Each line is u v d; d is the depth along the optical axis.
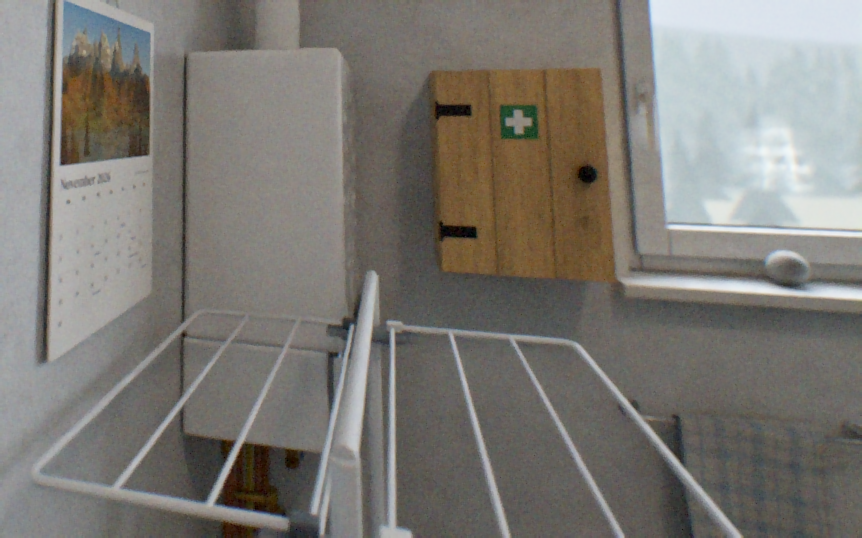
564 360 1.350
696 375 1.283
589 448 1.320
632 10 1.442
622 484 1.298
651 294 1.269
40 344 0.681
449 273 1.432
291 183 1.088
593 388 1.330
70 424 0.737
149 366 0.974
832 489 1.204
